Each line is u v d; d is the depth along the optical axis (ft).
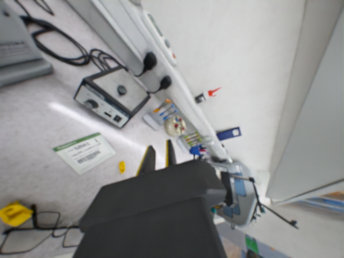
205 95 1.028
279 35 0.625
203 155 2.366
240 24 0.633
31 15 0.591
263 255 6.694
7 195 0.416
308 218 3.170
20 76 0.477
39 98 0.544
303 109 0.287
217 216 2.293
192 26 0.705
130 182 0.200
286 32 0.607
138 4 0.631
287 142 0.435
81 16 0.825
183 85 0.996
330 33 0.166
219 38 0.718
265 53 0.716
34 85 0.540
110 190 0.198
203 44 0.774
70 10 0.768
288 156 0.528
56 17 0.686
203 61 0.877
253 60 0.770
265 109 1.112
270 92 0.939
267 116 1.186
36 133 0.510
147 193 0.167
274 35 0.631
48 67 0.556
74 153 0.594
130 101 0.737
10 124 0.457
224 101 1.179
